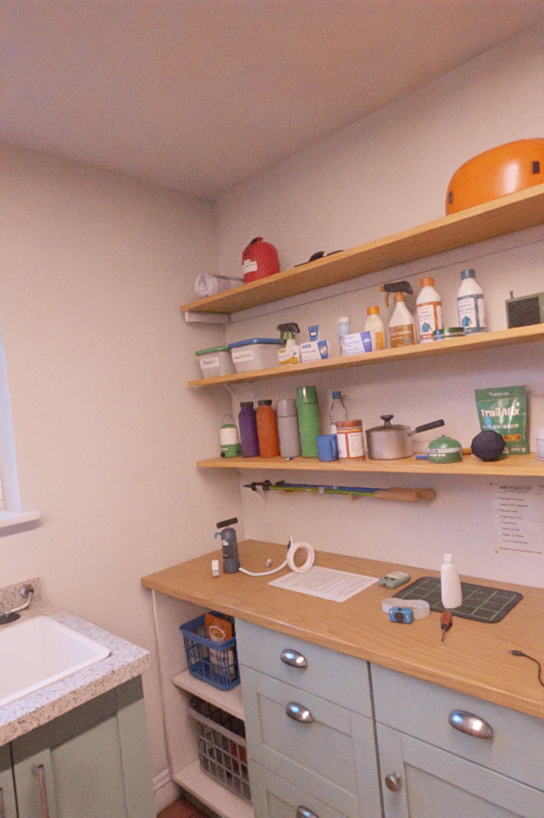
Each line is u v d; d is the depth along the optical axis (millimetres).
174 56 1304
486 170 1202
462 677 1021
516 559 1459
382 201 1660
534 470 1163
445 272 1534
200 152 1806
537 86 1326
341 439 1550
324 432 1902
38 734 1031
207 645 1791
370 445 1553
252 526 2217
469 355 1504
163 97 1470
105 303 1836
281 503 2085
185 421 2060
